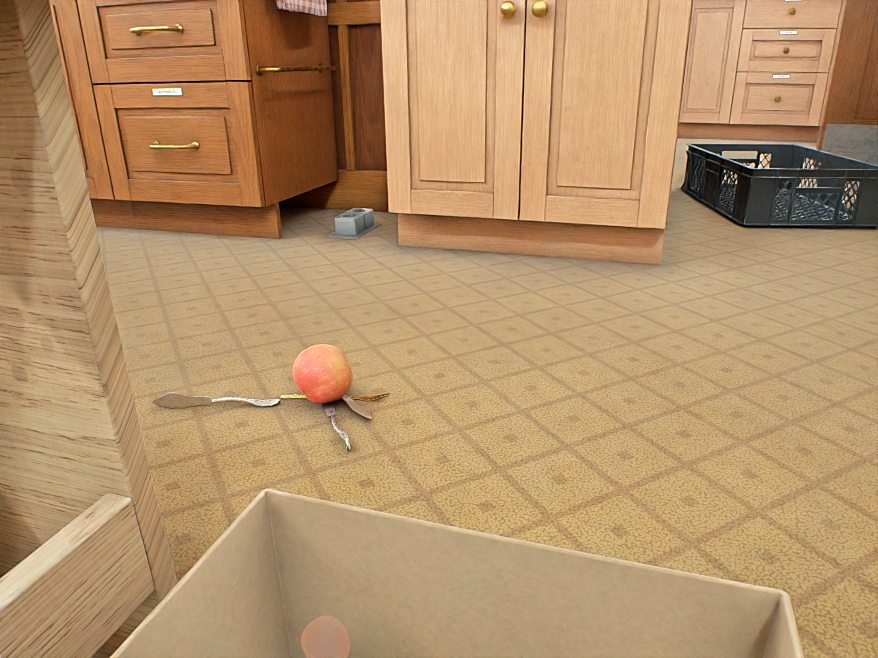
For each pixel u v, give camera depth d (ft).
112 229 6.198
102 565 1.106
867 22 8.344
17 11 0.849
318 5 5.545
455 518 2.185
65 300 1.026
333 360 2.794
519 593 1.180
